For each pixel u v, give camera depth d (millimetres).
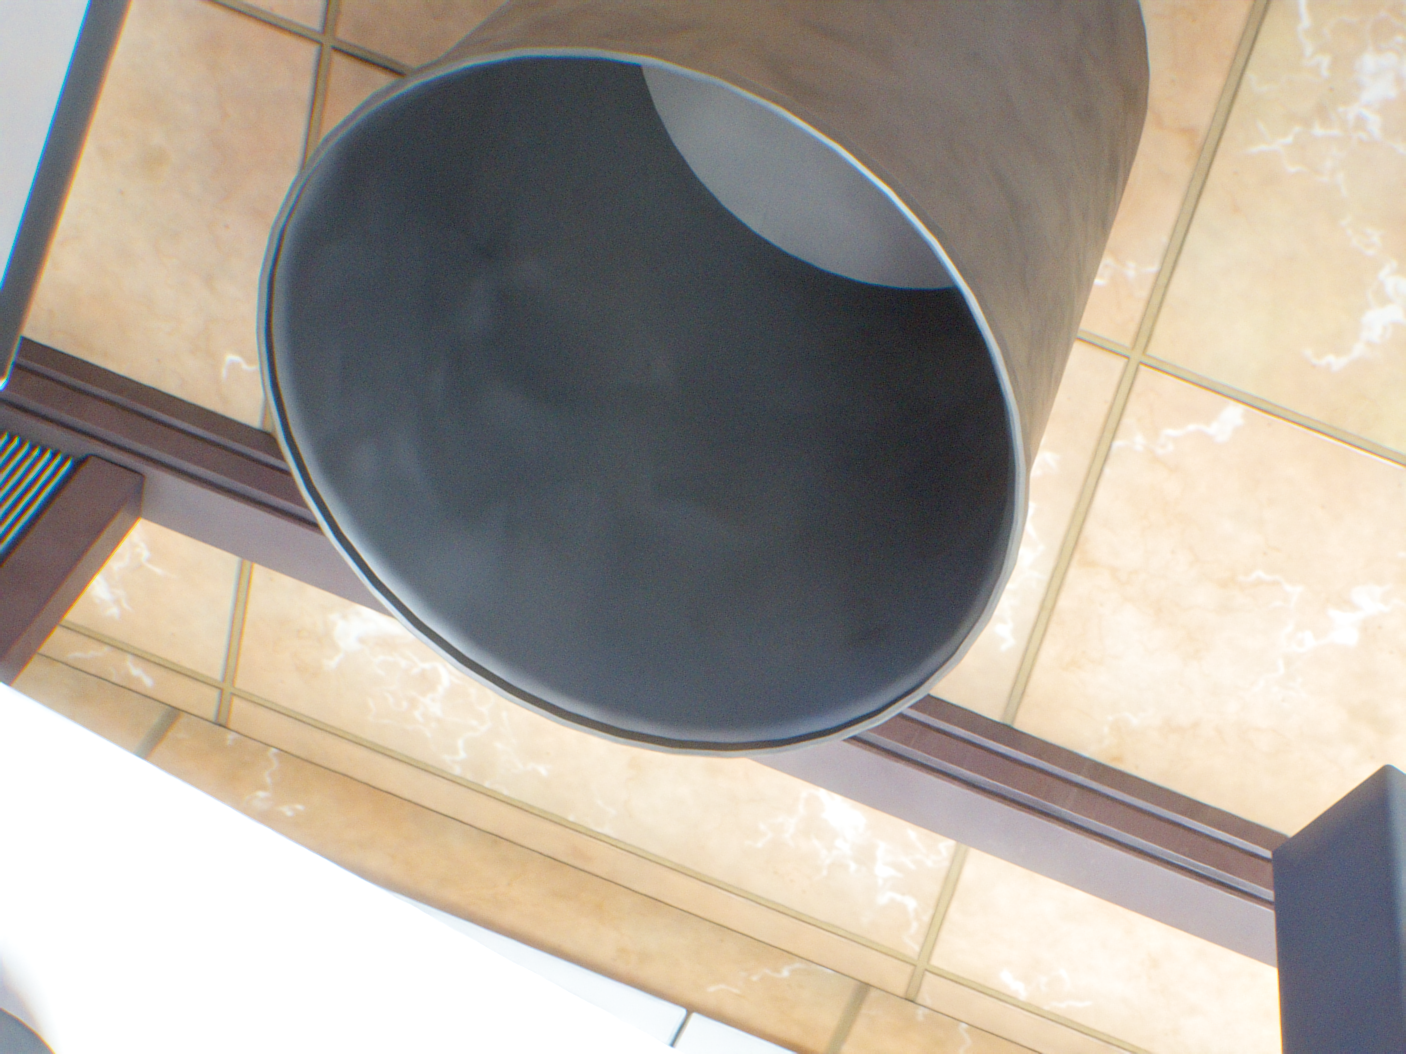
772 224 1394
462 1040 108
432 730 1613
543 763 1607
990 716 1519
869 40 1114
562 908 1618
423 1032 107
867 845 1583
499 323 1280
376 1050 105
